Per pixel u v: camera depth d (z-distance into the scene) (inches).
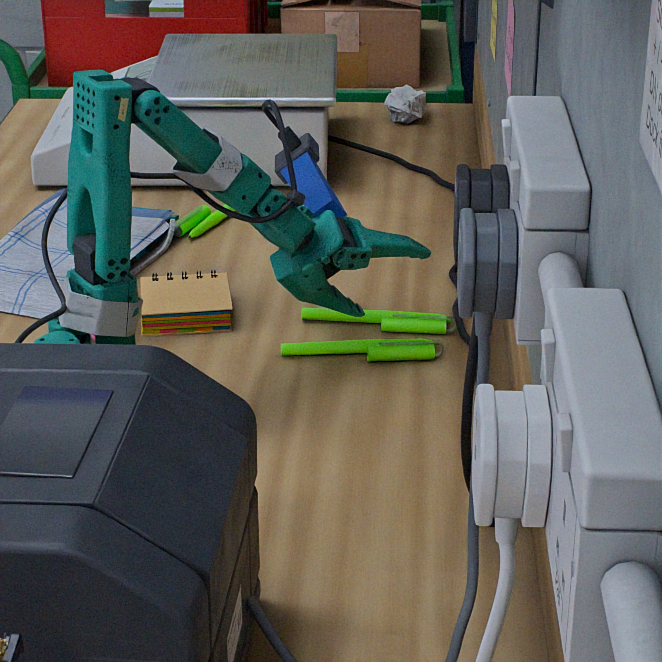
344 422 45.14
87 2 82.36
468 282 29.97
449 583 37.85
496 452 23.05
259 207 44.67
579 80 30.69
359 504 41.11
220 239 57.81
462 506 41.01
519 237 29.64
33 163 61.91
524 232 28.81
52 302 51.64
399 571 38.31
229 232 58.43
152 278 52.27
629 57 24.21
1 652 25.48
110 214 41.46
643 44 22.87
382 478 42.31
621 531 19.67
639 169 23.04
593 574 19.94
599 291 24.16
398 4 84.59
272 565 38.56
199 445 32.05
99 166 41.08
